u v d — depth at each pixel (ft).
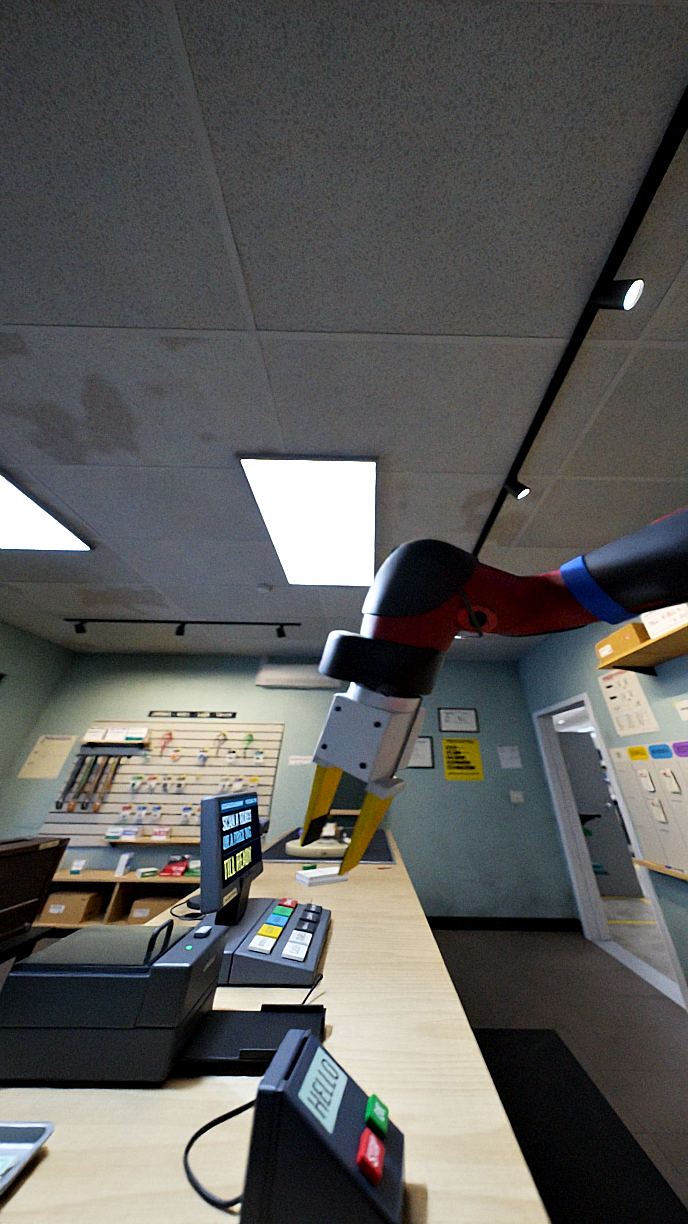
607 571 1.004
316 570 8.030
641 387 4.287
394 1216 0.832
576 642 10.015
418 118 2.565
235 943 2.056
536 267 3.299
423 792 11.300
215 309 3.635
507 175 2.800
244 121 2.588
